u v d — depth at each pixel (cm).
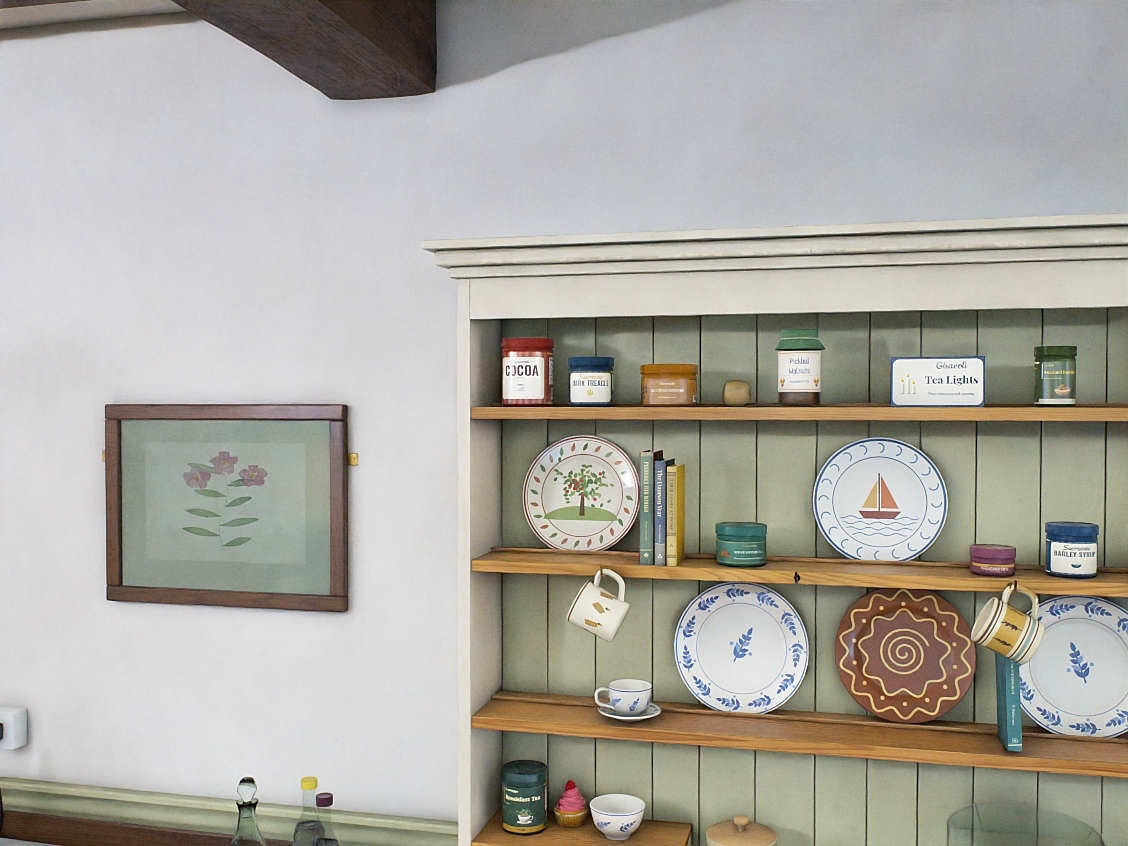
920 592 197.2
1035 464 193.1
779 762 205.2
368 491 229.6
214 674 239.5
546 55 218.2
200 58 237.0
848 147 204.3
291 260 232.8
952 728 190.8
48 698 250.1
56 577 248.9
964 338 195.6
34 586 250.4
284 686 235.4
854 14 203.6
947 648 195.8
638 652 211.3
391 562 228.7
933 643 196.7
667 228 213.0
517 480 216.6
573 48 216.8
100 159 243.7
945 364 181.2
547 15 217.9
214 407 235.3
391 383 227.8
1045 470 192.7
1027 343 193.0
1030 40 196.2
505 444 217.0
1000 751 179.9
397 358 227.4
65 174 246.0
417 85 219.2
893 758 182.0
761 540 190.8
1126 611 188.7
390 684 229.3
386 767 230.0
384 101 226.8
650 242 186.7
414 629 227.7
